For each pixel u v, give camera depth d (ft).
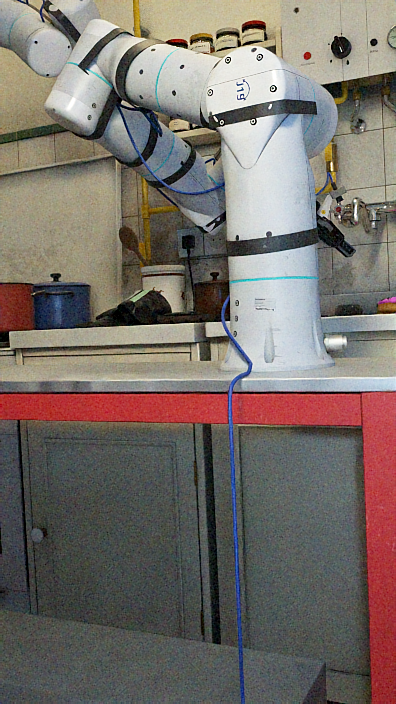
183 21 6.870
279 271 3.032
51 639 4.017
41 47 4.796
